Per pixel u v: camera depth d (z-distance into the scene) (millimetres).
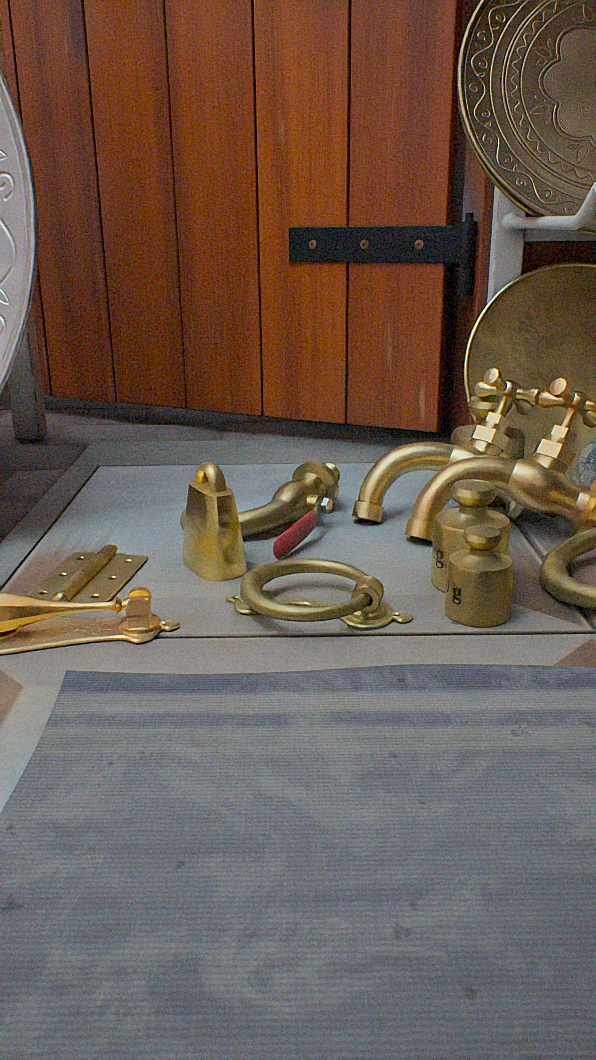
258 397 1006
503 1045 258
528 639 516
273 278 950
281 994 276
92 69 969
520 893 316
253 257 953
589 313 817
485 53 714
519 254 808
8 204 623
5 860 336
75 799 371
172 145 958
